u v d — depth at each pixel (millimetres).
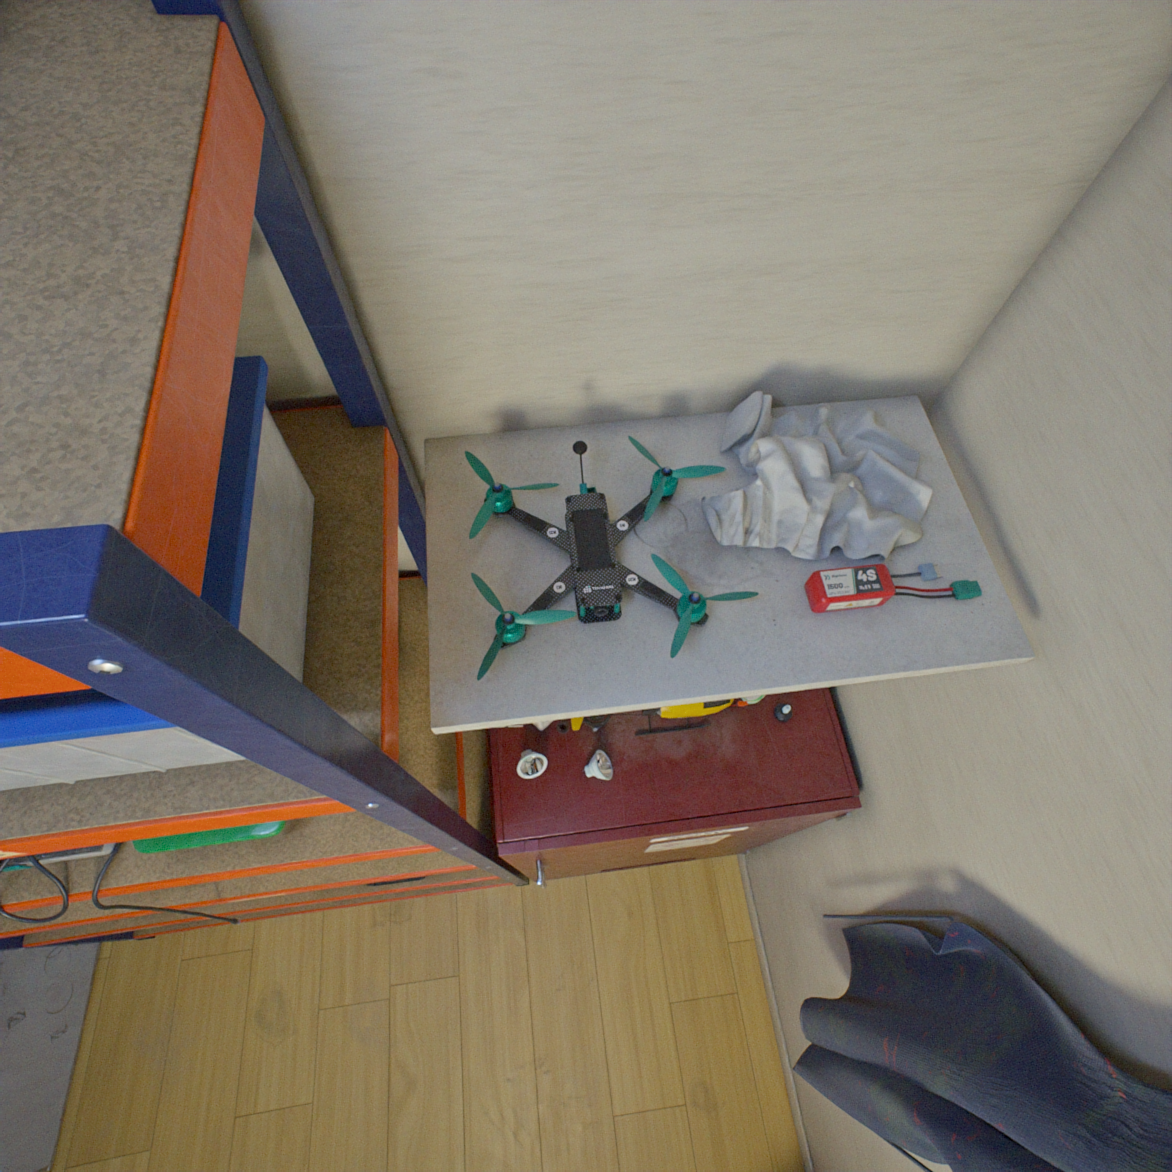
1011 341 665
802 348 689
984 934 763
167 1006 1779
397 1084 1709
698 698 617
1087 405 586
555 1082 1715
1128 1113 563
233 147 346
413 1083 1711
